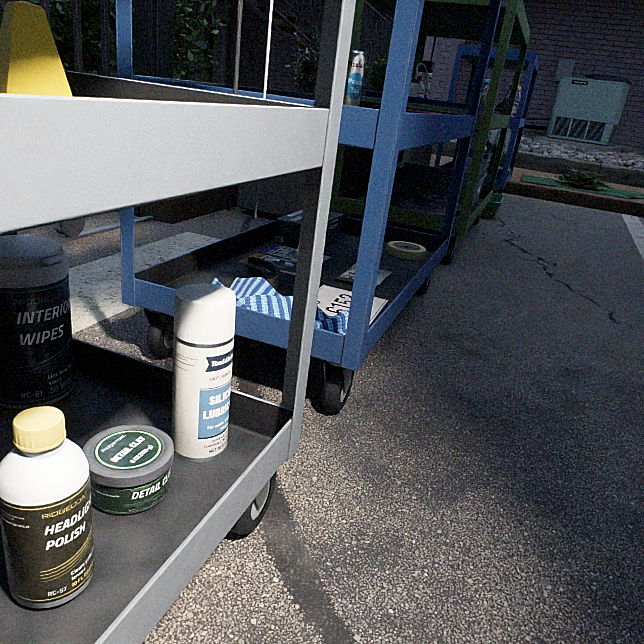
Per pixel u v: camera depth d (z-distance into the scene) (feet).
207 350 1.874
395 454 2.969
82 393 2.378
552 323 5.181
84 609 1.449
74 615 1.430
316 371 3.728
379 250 2.686
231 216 7.560
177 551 1.456
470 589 2.197
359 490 2.664
